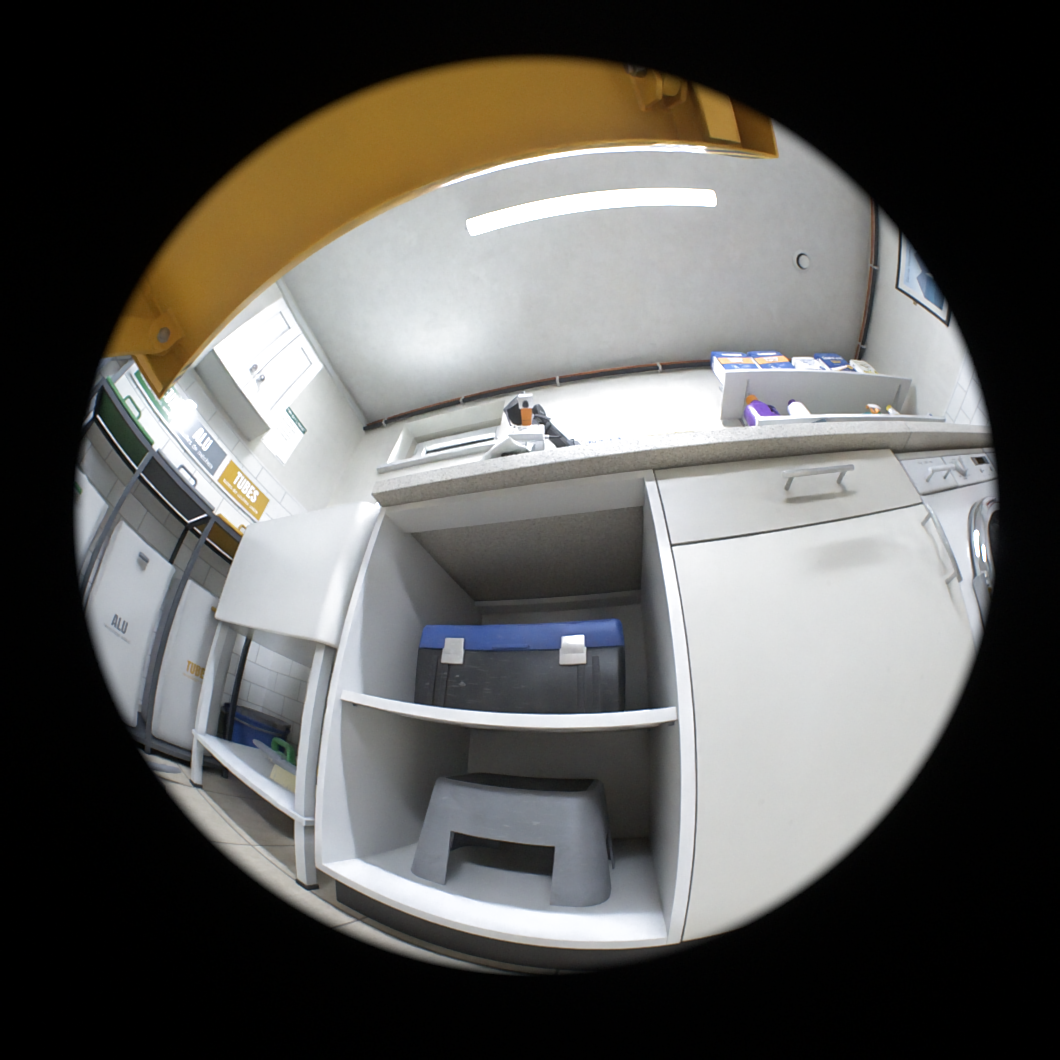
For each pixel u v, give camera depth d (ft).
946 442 1.243
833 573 1.215
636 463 1.877
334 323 5.283
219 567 3.355
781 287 4.176
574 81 0.179
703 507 1.656
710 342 5.469
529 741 2.731
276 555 2.288
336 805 1.144
